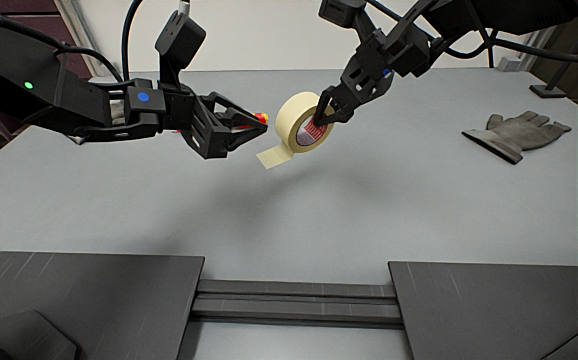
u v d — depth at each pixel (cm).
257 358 32.5
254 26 85.0
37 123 24.5
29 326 30.7
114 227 47.3
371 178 54.1
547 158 56.7
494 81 82.8
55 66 24.0
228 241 44.5
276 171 56.4
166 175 56.6
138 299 33.4
